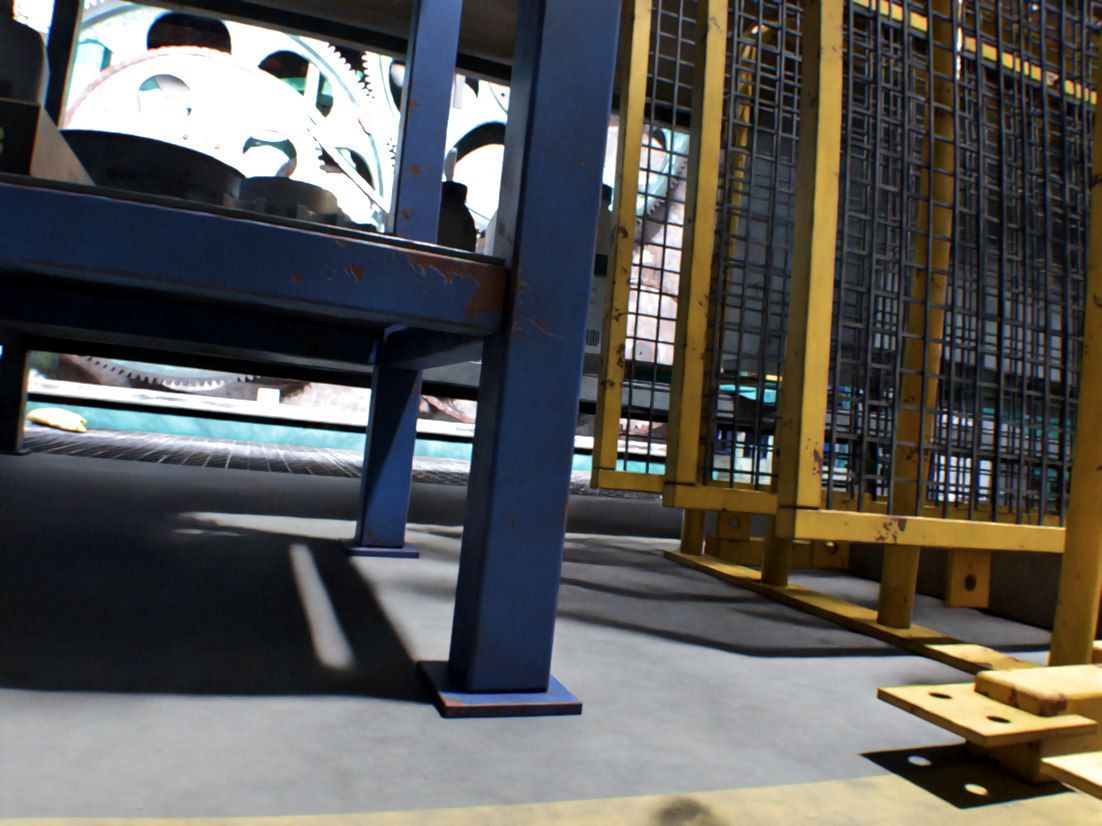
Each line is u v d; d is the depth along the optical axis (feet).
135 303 2.138
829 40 1.721
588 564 2.591
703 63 2.190
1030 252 4.228
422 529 3.000
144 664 1.208
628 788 0.962
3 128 1.031
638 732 1.152
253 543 2.348
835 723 1.277
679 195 11.029
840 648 1.802
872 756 1.141
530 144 1.181
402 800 0.872
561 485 1.216
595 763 1.027
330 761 0.950
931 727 1.293
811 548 2.316
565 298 1.208
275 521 2.827
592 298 3.478
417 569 2.203
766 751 1.127
